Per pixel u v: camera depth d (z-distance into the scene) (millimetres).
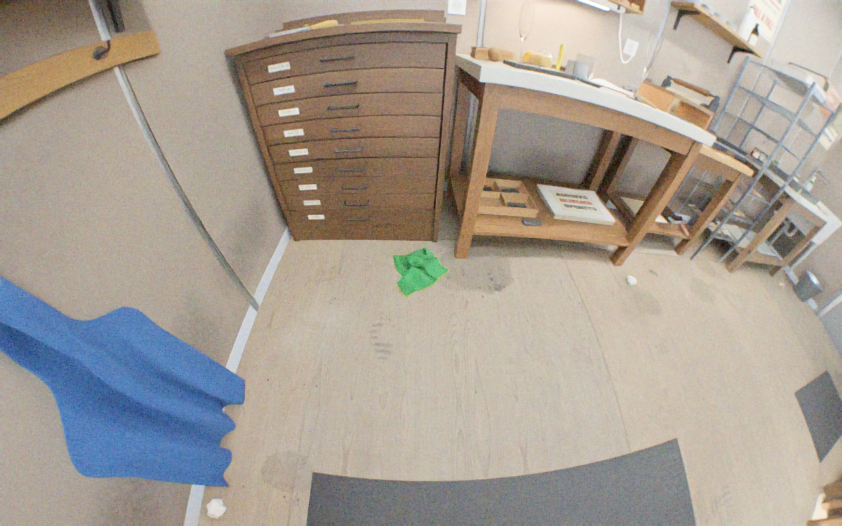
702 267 1267
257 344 980
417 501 638
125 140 384
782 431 489
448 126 881
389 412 827
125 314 420
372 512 616
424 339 1005
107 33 235
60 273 274
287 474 679
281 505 612
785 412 538
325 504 625
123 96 342
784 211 728
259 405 821
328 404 840
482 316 1069
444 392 870
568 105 678
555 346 967
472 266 1251
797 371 646
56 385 226
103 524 243
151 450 401
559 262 1272
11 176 152
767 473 410
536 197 1353
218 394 692
